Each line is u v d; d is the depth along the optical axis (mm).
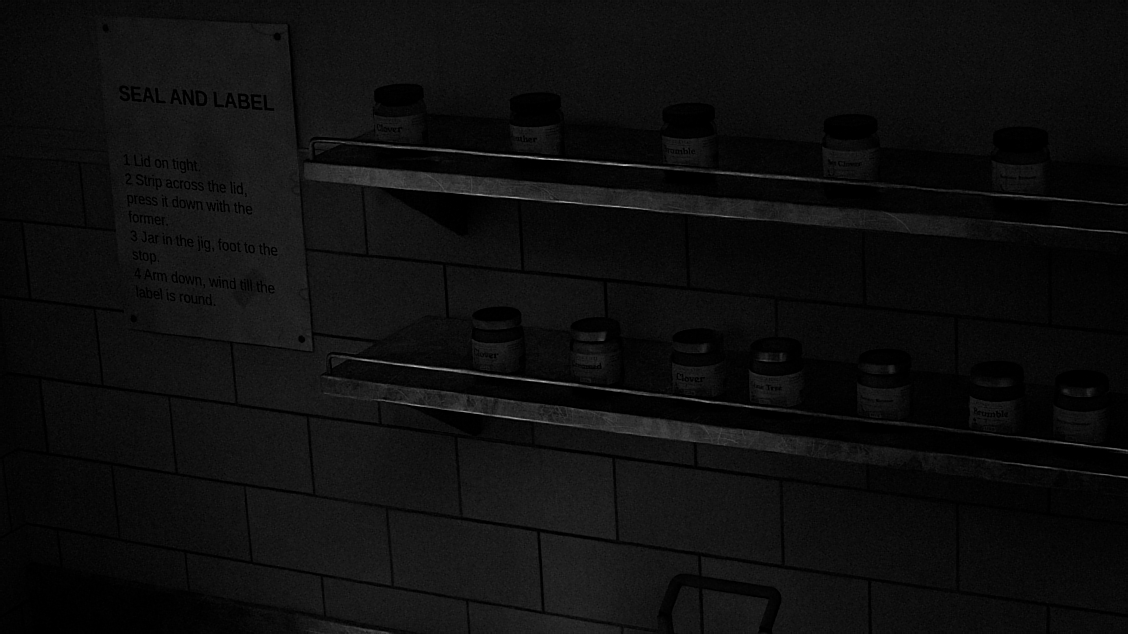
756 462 2934
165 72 3152
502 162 2772
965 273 2755
